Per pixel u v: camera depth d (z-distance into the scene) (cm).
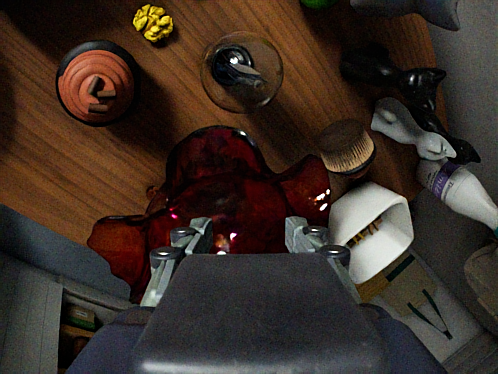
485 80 29.3
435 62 33.0
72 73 16.4
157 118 25.6
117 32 20.1
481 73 29.1
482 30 24.1
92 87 16.4
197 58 23.7
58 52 19.1
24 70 18.7
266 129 30.4
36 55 18.5
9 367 83.0
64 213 27.3
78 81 16.4
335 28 26.1
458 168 38.0
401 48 30.0
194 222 17.8
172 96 24.9
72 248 136.1
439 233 97.0
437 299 150.4
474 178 36.0
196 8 21.1
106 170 26.5
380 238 48.1
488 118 33.7
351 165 29.6
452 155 26.7
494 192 44.6
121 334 6.1
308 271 5.1
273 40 24.9
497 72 26.4
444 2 16.7
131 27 20.3
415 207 104.0
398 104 31.2
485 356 105.4
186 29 21.9
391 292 167.8
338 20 25.7
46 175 24.4
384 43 28.9
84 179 26.2
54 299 125.8
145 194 29.7
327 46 27.0
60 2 17.1
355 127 29.5
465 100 36.0
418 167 44.0
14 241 120.6
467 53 28.9
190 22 21.7
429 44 30.9
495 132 34.1
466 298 123.5
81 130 23.4
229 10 22.1
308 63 27.5
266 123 29.9
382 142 37.9
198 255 5.9
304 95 29.5
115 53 17.9
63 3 17.2
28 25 17.0
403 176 44.5
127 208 29.9
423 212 98.5
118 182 27.7
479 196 34.7
